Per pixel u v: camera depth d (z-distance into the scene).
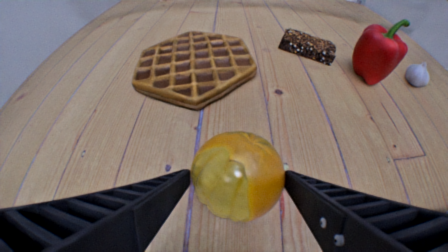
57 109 0.214
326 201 0.052
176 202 0.088
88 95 0.228
